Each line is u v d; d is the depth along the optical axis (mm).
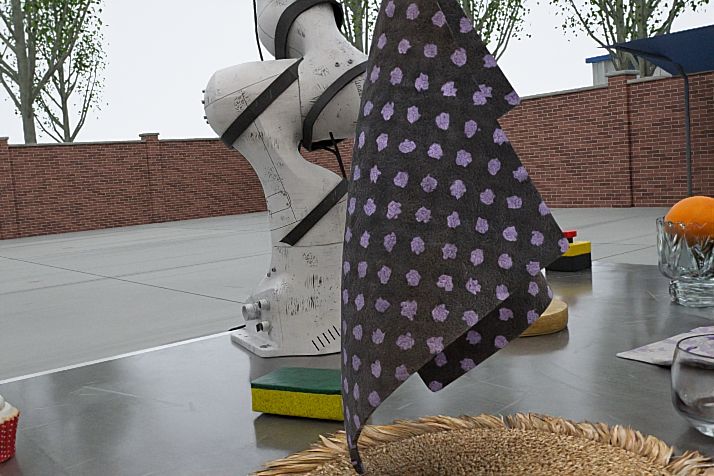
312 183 928
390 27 476
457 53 460
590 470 529
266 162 933
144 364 951
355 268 479
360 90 922
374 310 464
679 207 1069
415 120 465
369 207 472
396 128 467
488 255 461
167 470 592
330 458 585
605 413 648
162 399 790
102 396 818
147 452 636
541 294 511
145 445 653
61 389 859
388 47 475
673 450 552
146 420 723
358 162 484
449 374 508
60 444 672
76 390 850
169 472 588
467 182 461
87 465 616
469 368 507
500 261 462
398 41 472
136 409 761
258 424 687
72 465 618
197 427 691
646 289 1209
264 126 918
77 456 638
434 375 509
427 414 681
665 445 563
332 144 995
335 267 946
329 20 989
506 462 553
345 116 930
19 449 666
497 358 855
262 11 1003
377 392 460
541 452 566
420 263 454
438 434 620
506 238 464
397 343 453
